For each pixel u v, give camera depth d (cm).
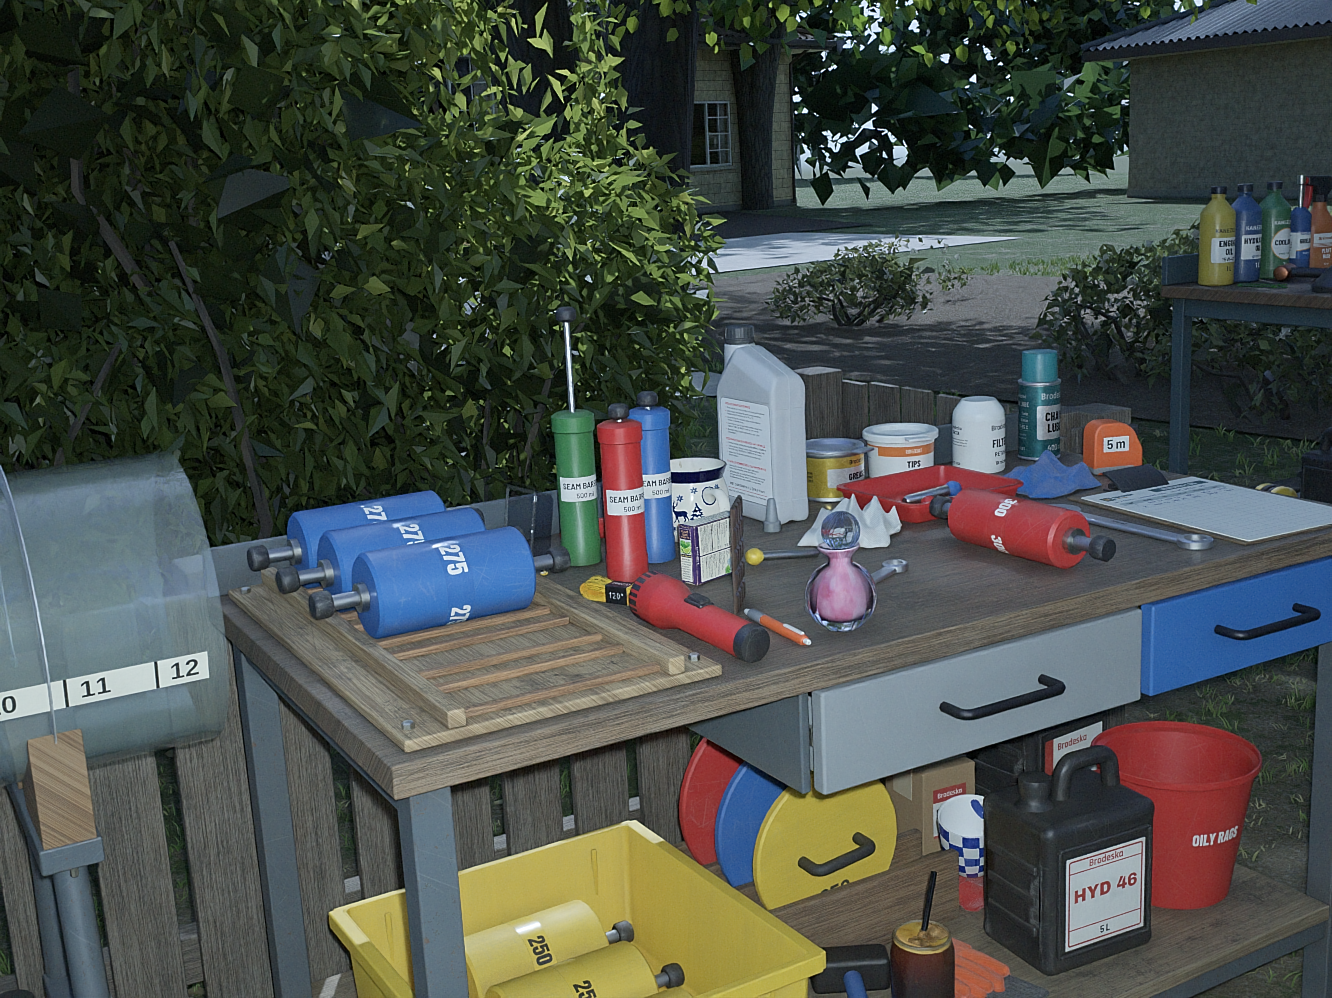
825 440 225.7
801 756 155.8
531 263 348.1
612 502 180.6
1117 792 196.3
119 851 197.7
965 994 185.7
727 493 200.3
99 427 316.4
